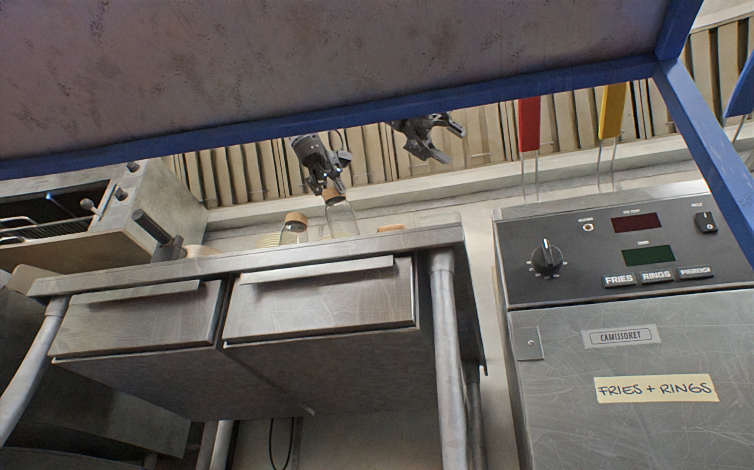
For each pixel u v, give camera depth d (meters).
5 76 0.610
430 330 0.923
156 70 0.594
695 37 1.713
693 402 0.581
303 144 1.123
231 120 0.662
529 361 0.659
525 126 1.009
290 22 0.539
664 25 0.529
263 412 1.249
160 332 0.884
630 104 1.765
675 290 0.664
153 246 1.713
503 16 0.531
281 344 0.842
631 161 1.762
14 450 1.009
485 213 1.851
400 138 1.950
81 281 0.983
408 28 0.544
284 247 0.898
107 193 1.702
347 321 0.797
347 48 0.566
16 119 0.667
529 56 0.573
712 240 0.690
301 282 0.868
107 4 0.525
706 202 0.727
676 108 0.517
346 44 0.561
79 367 0.959
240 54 0.574
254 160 2.089
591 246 0.734
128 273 0.962
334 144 2.047
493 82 0.595
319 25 0.542
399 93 0.619
